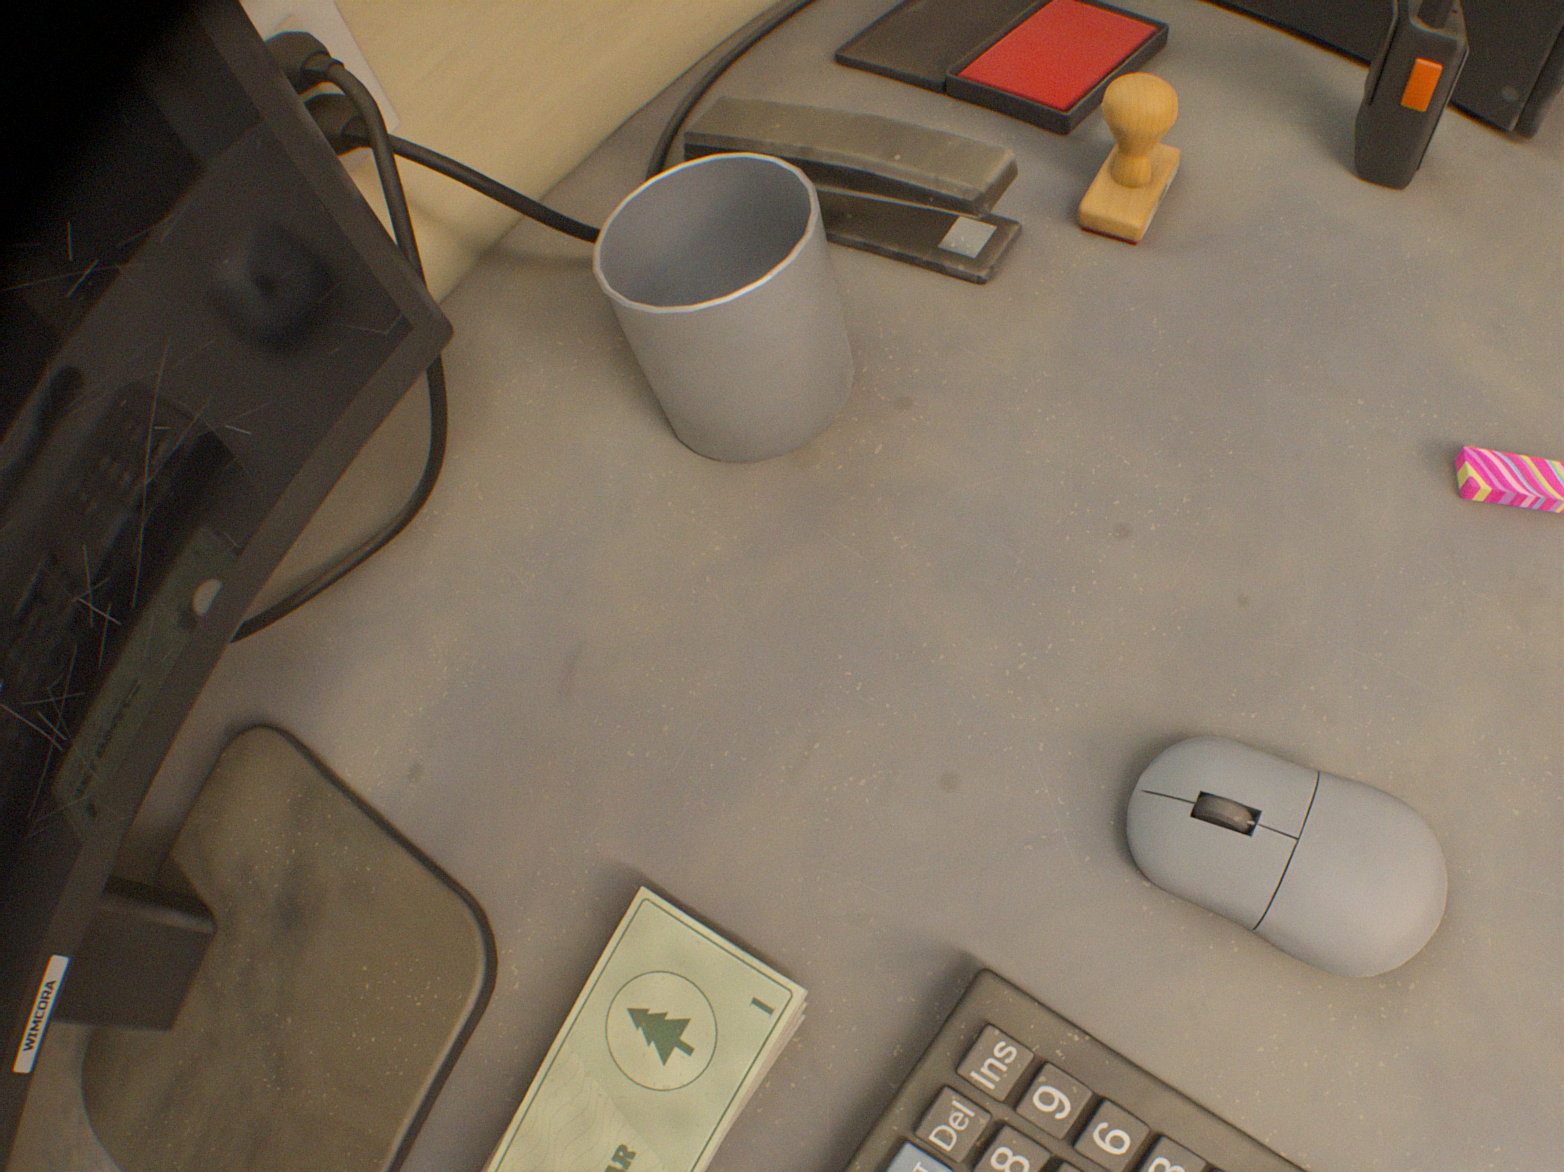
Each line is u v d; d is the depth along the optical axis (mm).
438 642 371
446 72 320
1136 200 402
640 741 363
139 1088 313
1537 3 349
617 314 303
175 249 152
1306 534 384
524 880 351
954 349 401
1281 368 402
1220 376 400
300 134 165
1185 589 378
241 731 362
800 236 343
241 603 239
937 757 363
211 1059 318
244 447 210
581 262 414
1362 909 318
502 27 327
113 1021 278
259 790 342
